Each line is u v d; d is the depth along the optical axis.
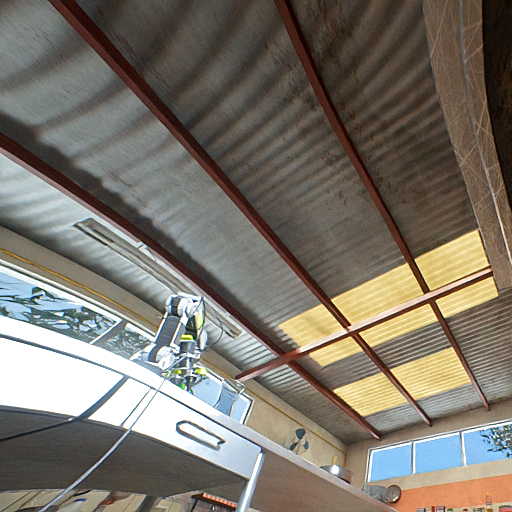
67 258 2.952
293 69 1.980
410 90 2.026
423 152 2.281
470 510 4.116
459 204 2.585
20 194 2.647
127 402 0.818
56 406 0.738
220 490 1.595
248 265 2.949
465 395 4.707
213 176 2.280
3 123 2.396
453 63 0.235
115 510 2.660
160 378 0.896
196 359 1.319
